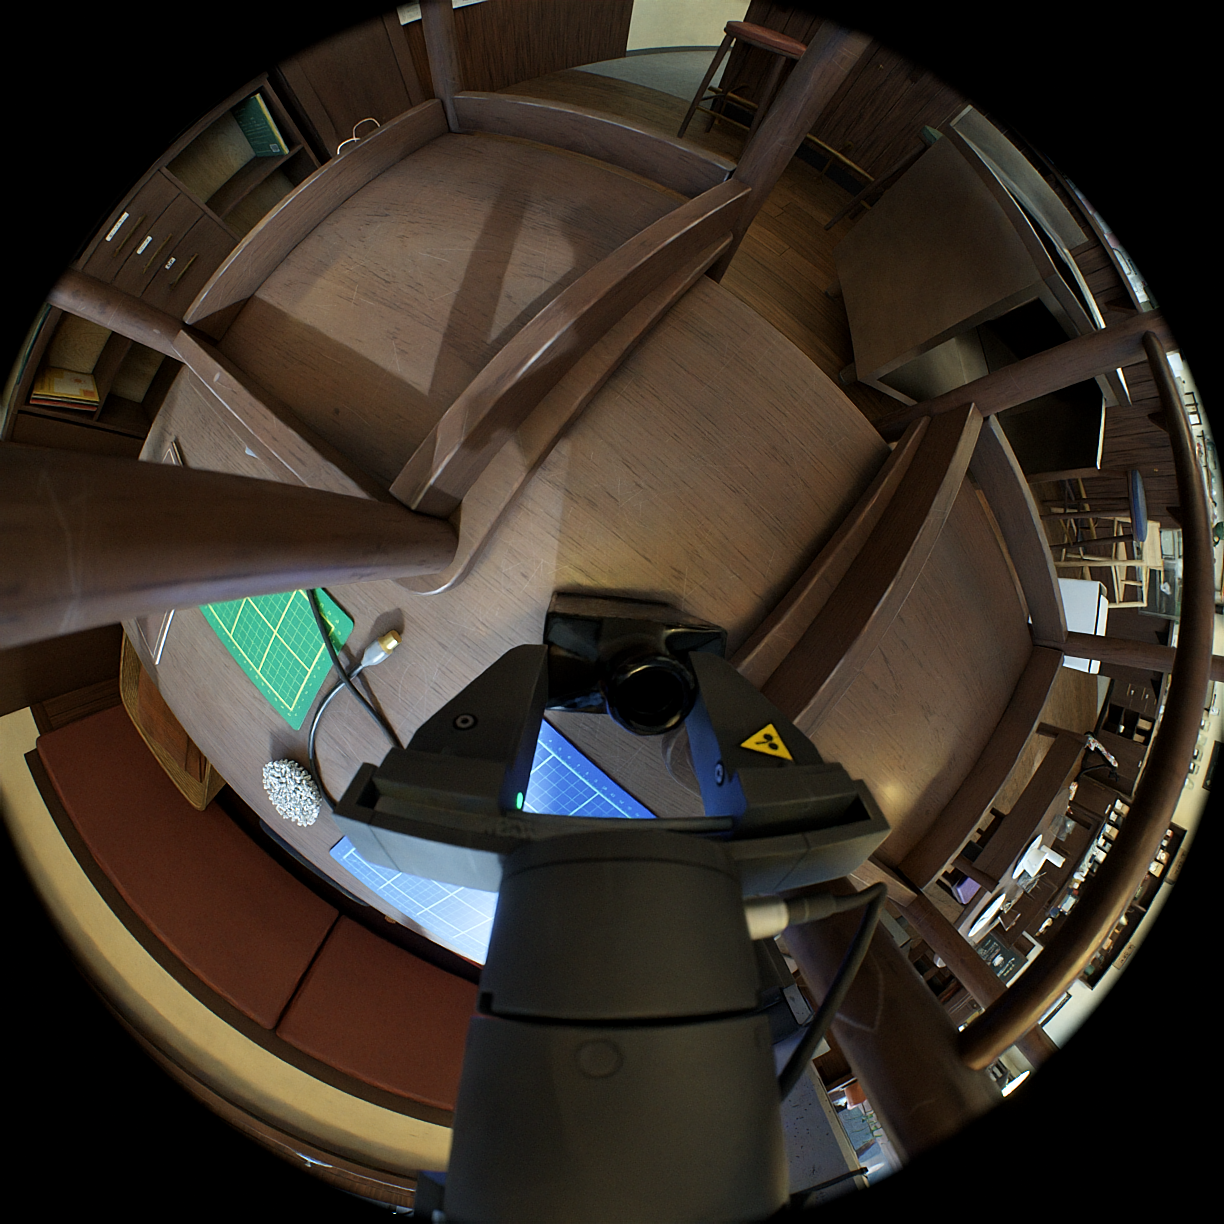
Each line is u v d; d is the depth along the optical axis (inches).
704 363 9.78
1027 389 4.60
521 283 7.40
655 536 10.30
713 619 10.68
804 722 7.11
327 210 5.87
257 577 2.47
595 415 9.80
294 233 5.66
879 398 37.43
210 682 9.72
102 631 13.24
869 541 8.62
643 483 10.11
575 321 5.96
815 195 32.10
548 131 5.70
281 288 6.52
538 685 5.40
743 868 2.87
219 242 14.38
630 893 2.03
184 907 9.01
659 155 5.74
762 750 4.07
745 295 34.85
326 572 3.64
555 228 7.17
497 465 8.00
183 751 16.14
